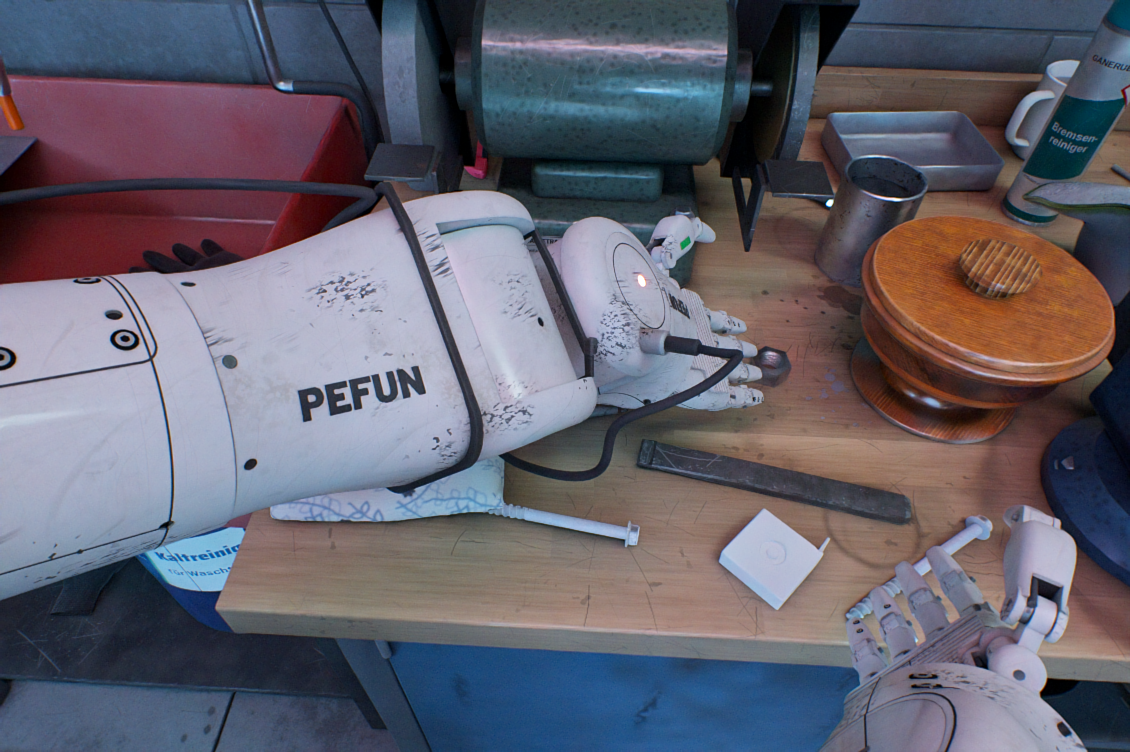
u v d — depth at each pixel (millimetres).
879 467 552
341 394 213
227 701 1280
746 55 590
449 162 670
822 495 521
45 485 162
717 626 466
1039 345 486
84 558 179
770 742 766
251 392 196
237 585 479
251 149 963
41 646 1223
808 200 789
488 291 261
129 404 174
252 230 1041
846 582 488
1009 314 506
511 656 616
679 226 456
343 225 244
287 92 835
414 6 522
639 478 542
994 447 567
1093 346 486
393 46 525
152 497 181
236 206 1035
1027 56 877
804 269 709
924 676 225
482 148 828
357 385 216
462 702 717
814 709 679
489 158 835
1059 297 519
